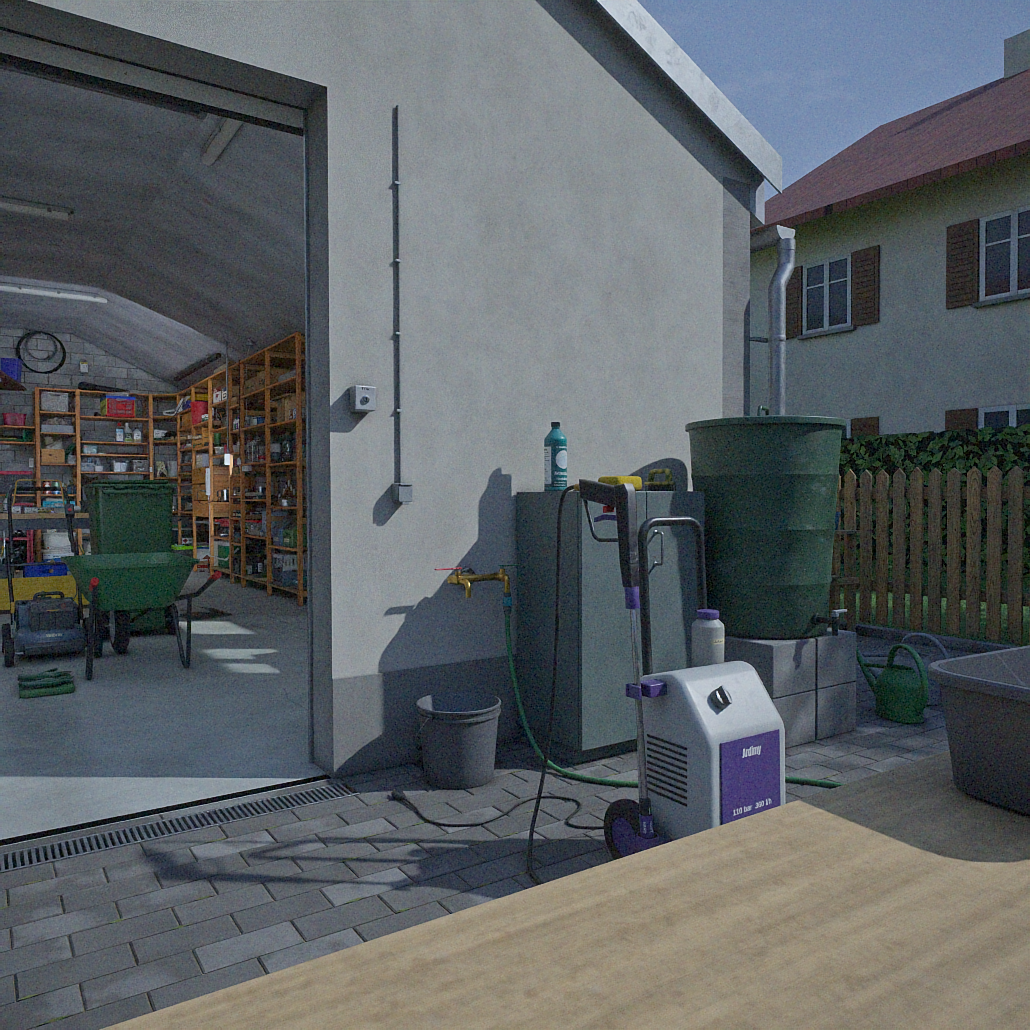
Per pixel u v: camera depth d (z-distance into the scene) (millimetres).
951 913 281
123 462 10522
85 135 4820
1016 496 4548
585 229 3153
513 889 1873
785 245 3689
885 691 3282
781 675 2878
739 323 3647
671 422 3423
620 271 3255
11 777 2634
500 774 2648
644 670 1988
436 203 2792
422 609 2785
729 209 3600
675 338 3429
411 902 1815
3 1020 1410
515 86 2964
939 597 4919
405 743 2752
